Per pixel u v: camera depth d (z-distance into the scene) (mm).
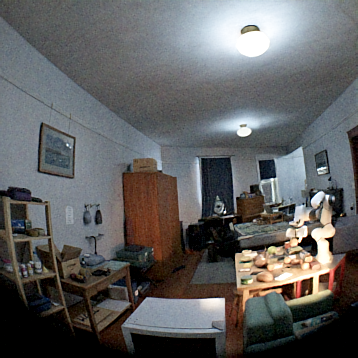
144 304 997
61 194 2209
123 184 3875
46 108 2238
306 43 2390
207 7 1874
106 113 3685
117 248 3098
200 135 5797
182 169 6665
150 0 1755
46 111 2232
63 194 2244
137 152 4793
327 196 1910
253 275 1622
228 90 3432
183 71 2842
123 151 4126
